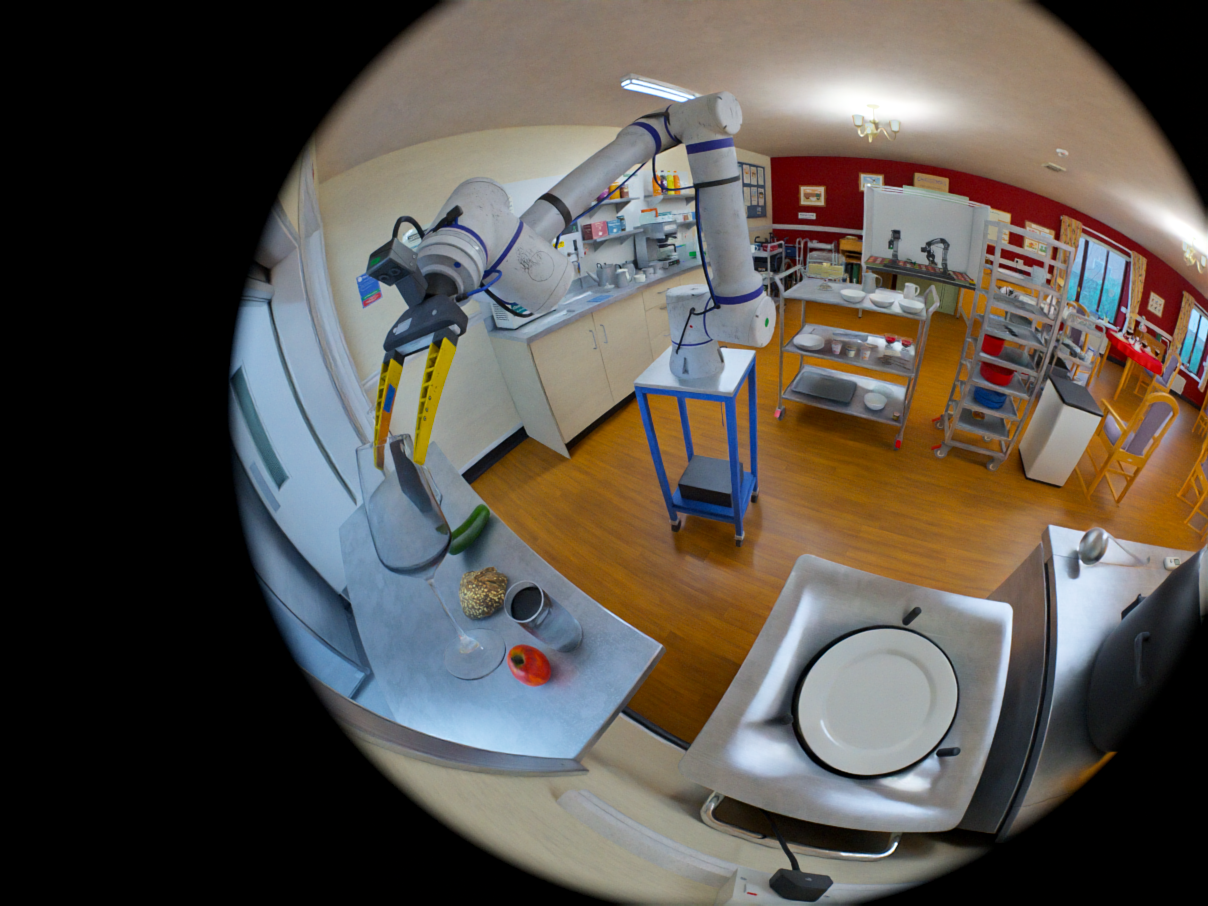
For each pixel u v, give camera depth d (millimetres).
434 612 363
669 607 1275
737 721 329
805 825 258
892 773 229
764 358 3187
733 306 902
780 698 357
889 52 784
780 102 1823
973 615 410
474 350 1762
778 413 2260
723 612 1256
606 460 2083
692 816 207
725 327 969
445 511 575
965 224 3485
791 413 2430
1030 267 3585
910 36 580
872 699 339
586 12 422
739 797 220
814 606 484
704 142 589
